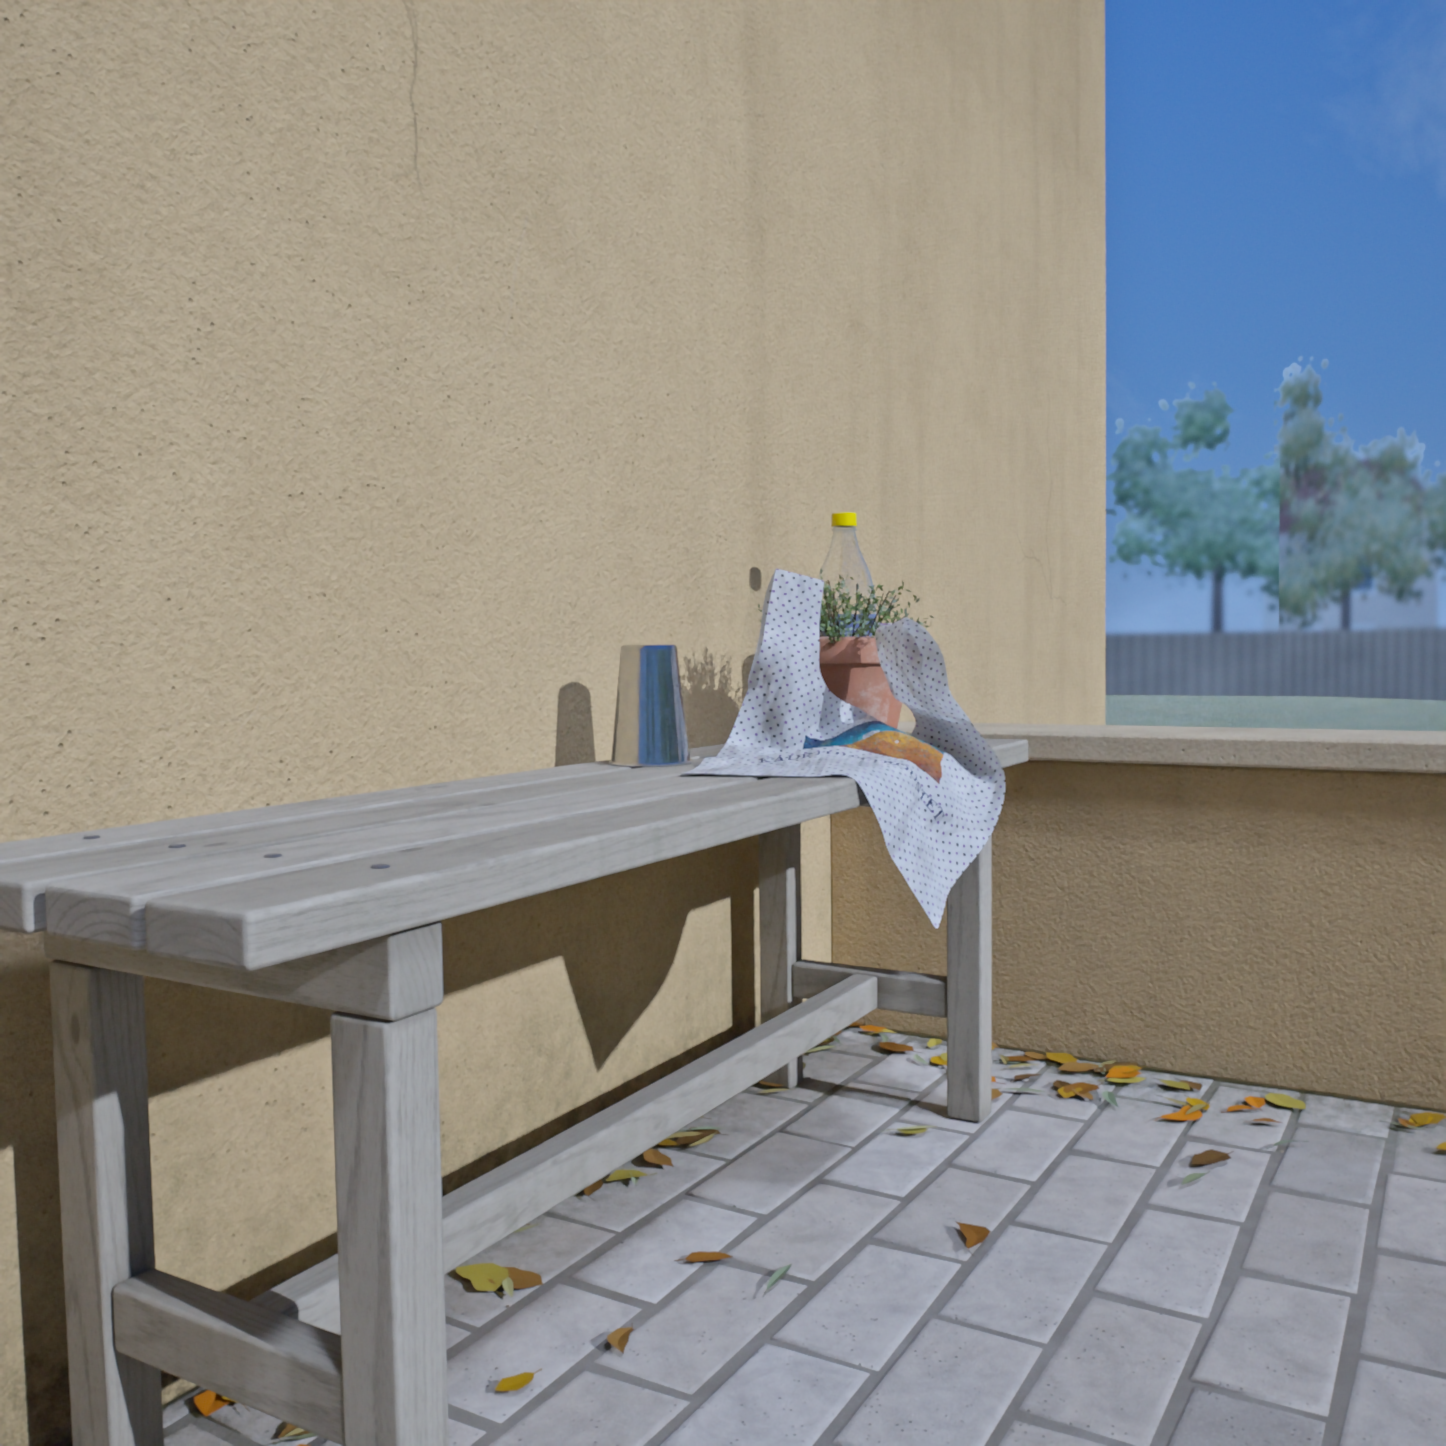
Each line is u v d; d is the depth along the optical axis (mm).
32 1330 879
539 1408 965
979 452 2485
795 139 1814
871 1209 1302
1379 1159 1409
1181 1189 1341
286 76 1049
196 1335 777
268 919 590
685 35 1564
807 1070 1741
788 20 1791
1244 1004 1654
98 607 915
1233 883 1654
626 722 1309
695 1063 1259
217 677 1003
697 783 1129
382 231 1143
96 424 911
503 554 1292
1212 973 1673
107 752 923
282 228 1048
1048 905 1779
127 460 932
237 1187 1025
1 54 846
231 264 1007
